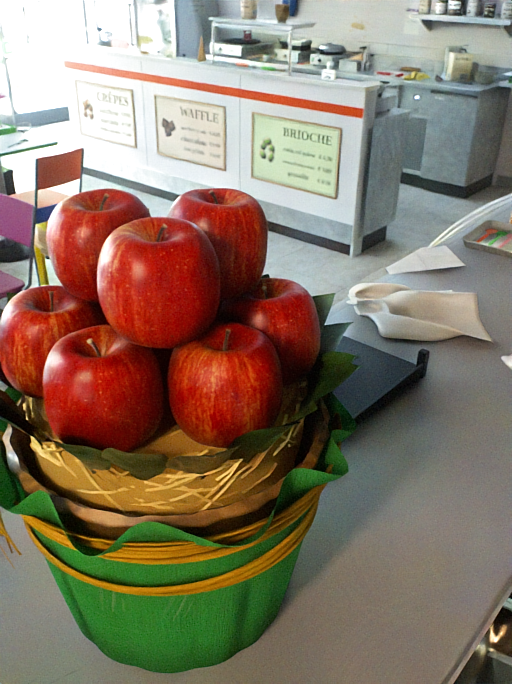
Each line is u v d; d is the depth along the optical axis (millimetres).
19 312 450
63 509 431
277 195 4847
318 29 6793
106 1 7829
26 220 3132
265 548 473
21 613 579
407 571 625
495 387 898
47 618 575
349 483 729
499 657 1314
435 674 535
